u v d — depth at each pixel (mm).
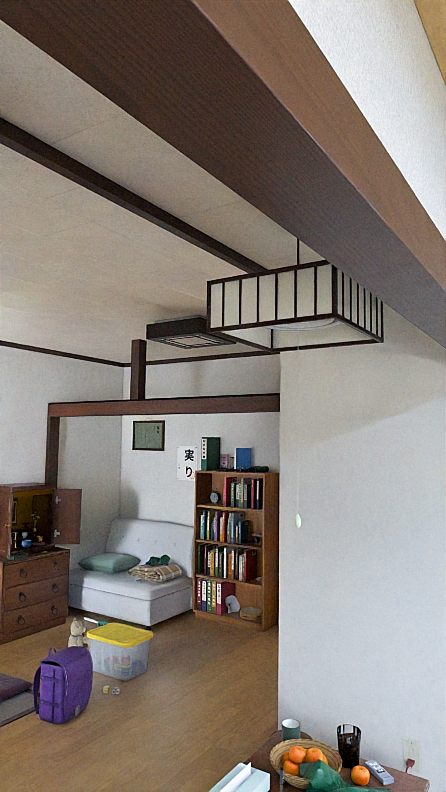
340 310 1565
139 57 433
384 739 2365
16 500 4713
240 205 1971
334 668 2511
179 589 4826
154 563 4880
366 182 684
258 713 3150
